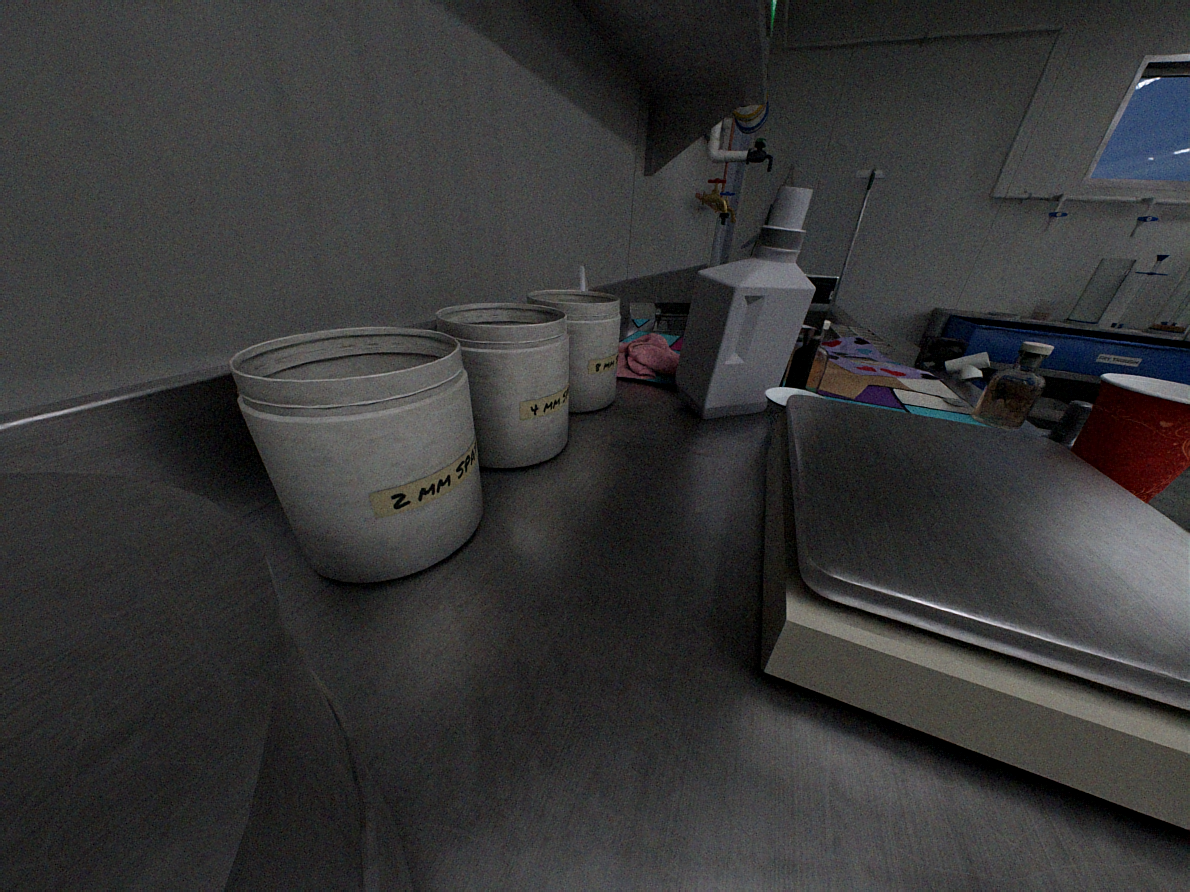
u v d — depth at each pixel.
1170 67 2.120
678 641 0.196
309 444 0.171
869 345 0.801
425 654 0.182
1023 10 2.183
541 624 0.200
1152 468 0.283
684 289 1.544
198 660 0.055
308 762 0.063
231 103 0.221
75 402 0.183
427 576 0.223
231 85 0.219
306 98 0.254
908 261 2.868
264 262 0.253
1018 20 2.205
